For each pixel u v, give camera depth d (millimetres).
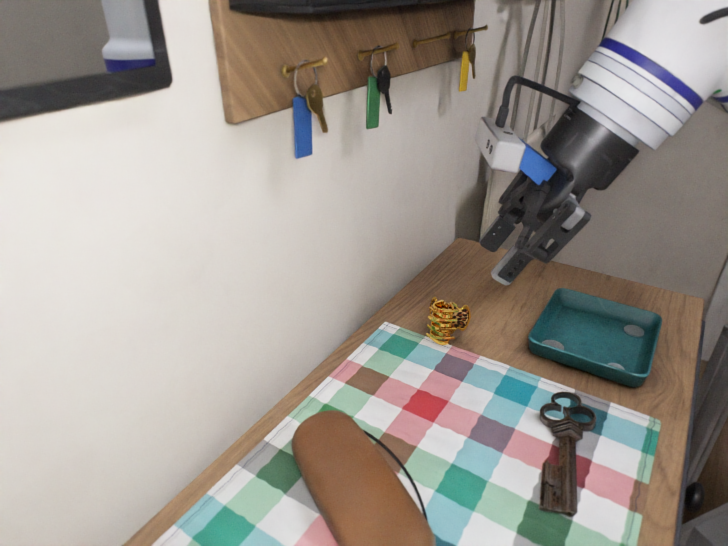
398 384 524
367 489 369
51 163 289
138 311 367
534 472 430
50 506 348
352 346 579
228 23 351
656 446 454
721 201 1568
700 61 397
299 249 511
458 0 632
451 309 562
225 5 345
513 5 825
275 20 387
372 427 474
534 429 471
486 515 396
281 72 406
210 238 406
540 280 702
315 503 390
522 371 540
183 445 444
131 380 378
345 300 618
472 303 654
